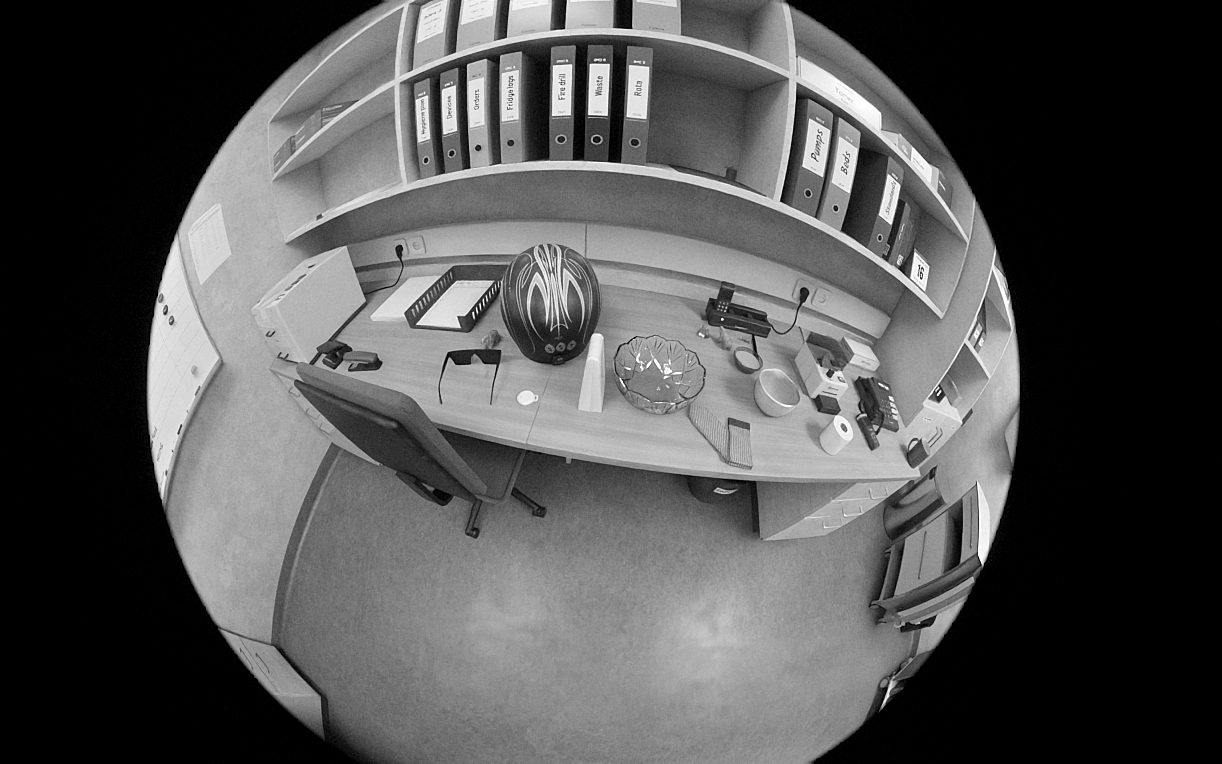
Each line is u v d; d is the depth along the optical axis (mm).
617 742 441
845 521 783
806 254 724
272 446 758
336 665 440
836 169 302
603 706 594
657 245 834
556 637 824
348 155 606
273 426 771
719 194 685
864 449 547
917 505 675
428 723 396
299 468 945
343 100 352
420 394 654
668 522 1168
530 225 852
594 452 570
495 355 703
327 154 562
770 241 745
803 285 766
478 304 825
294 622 487
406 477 635
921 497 659
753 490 1219
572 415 628
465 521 1139
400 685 516
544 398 657
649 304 934
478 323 846
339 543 933
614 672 714
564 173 736
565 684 672
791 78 171
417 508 1150
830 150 283
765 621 785
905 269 435
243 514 473
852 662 392
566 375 706
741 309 857
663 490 1274
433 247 948
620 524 1168
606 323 851
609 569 1032
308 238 778
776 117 301
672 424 617
